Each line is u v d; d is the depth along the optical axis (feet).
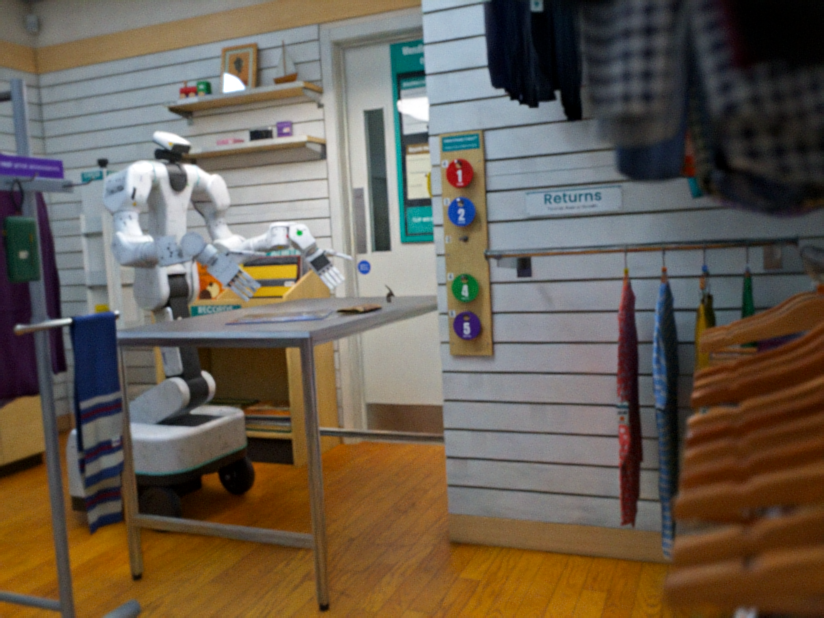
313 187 13.026
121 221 8.955
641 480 7.876
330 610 7.245
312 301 10.763
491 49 6.143
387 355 13.256
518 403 8.332
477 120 8.155
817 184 2.728
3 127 14.350
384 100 12.814
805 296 4.804
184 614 7.325
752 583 1.522
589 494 8.135
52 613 7.497
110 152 14.594
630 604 7.042
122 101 14.368
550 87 5.958
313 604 7.385
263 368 13.689
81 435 6.239
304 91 12.309
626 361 6.178
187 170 10.021
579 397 8.034
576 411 8.060
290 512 9.995
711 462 2.468
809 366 3.148
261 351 13.669
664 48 1.769
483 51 8.057
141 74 14.143
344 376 13.166
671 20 1.754
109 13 14.355
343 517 9.705
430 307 9.799
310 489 7.149
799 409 2.570
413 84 12.550
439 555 8.372
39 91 15.132
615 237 7.736
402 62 12.559
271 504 10.350
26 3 14.956
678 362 7.351
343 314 8.462
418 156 12.639
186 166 10.082
